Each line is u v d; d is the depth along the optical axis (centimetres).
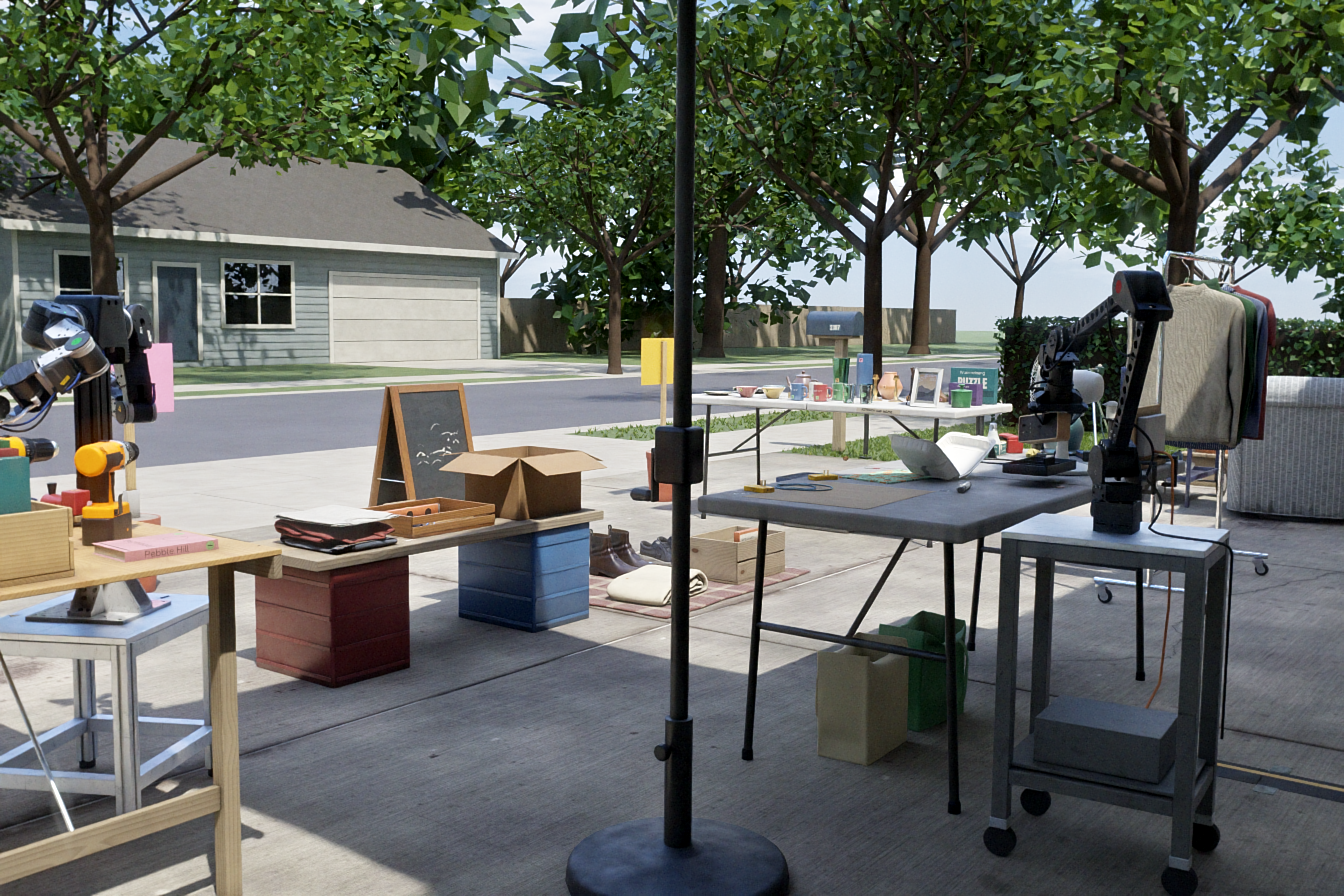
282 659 425.6
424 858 283.0
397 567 428.2
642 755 351.0
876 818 308.3
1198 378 548.4
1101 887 271.9
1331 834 301.4
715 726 376.6
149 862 279.6
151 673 425.9
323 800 316.2
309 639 415.9
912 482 364.6
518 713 387.0
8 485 217.8
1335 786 330.3
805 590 566.4
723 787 327.7
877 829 301.7
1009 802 286.4
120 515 256.5
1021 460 371.5
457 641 471.7
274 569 251.1
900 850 289.9
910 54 1515.3
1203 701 287.3
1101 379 384.4
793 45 1662.4
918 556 650.6
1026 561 640.1
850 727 345.8
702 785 328.9
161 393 555.8
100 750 350.6
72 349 269.8
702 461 263.6
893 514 304.3
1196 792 271.3
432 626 494.1
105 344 300.0
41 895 263.2
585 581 507.0
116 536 254.3
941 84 1572.8
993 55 1443.7
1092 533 278.0
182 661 440.9
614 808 312.9
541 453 521.9
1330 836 300.2
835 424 1159.3
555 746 357.6
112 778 291.8
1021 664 447.9
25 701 394.0
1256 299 572.4
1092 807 316.7
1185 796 264.0
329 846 288.9
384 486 671.6
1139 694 413.3
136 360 316.2
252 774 333.5
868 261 1699.1
